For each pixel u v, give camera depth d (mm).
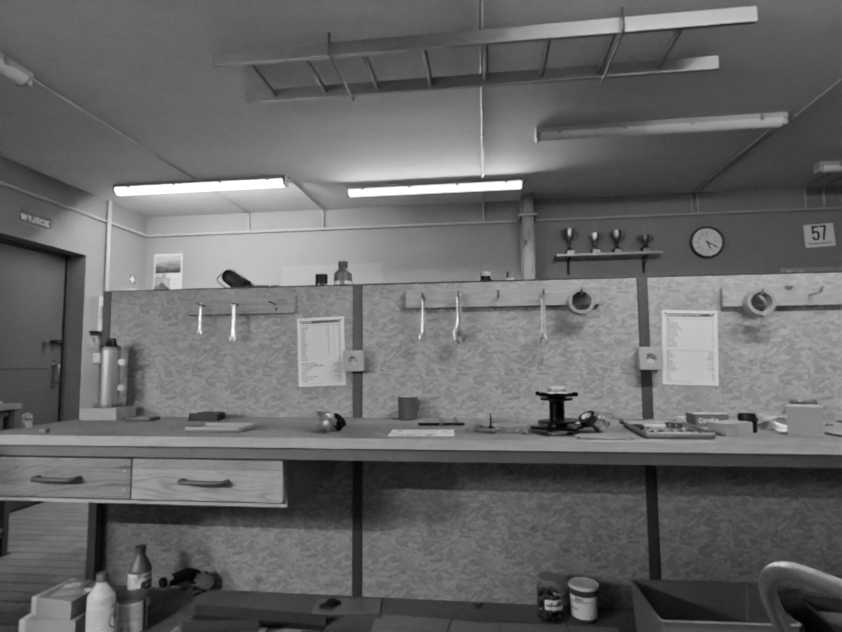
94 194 4627
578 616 1917
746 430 1631
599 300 2139
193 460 1707
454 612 2004
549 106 3087
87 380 4522
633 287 2146
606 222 4793
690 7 2226
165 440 1704
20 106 3032
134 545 2318
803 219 4586
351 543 2201
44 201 4114
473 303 2201
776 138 3567
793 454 1489
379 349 2255
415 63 2628
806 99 3030
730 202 4673
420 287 2255
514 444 1567
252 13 2240
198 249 5269
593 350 2144
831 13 2273
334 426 1783
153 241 5338
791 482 2013
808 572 626
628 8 2229
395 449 1629
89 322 4558
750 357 2068
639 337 2124
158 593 2191
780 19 2310
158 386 2366
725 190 4668
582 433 1695
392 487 2199
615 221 4784
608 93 2942
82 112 3111
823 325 2045
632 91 2922
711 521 2036
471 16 2272
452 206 4983
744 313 2084
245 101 2997
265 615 1950
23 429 1923
